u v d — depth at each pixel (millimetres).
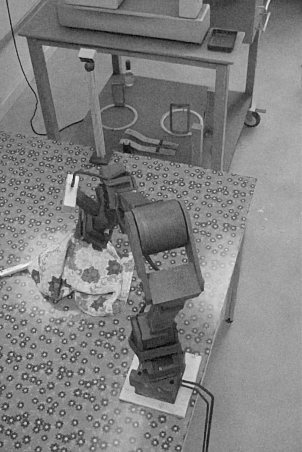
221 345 2082
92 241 1249
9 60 2986
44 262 1339
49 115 2217
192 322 1308
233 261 1421
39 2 3095
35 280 1393
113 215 1224
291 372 1998
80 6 1851
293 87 3123
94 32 1920
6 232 1510
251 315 2162
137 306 1342
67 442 1128
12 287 1390
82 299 1349
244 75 3211
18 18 2974
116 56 2814
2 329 1311
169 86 2798
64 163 1683
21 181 1639
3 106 3012
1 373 1235
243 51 3380
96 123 1585
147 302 756
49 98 2168
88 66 1436
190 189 1593
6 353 1268
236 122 2595
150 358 1153
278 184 2623
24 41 3094
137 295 1363
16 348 1276
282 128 2889
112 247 1412
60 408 1178
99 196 1200
